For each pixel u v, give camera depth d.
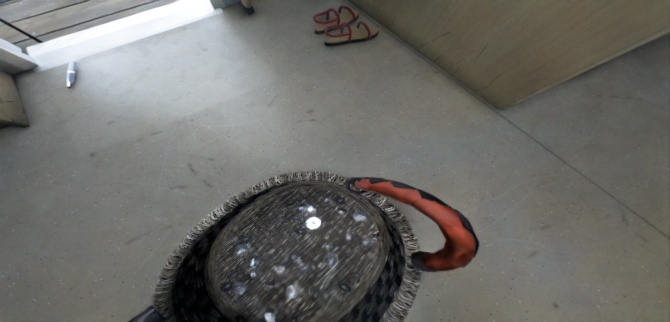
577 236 0.395
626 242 0.390
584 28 0.310
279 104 0.520
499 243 0.393
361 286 0.366
